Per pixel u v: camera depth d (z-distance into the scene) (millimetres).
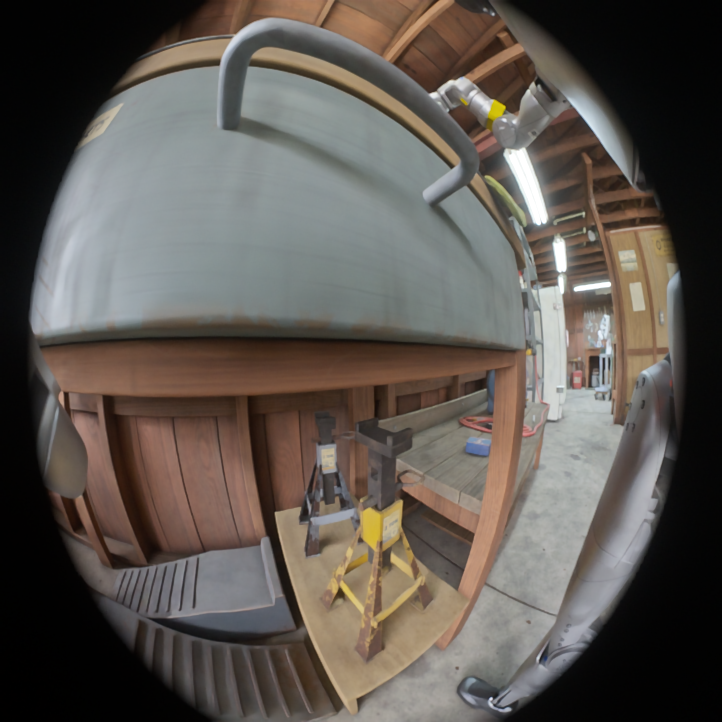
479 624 254
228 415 549
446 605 227
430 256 89
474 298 114
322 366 79
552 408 1599
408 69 766
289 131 52
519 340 185
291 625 308
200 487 502
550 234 2016
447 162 115
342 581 251
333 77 57
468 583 237
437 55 587
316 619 224
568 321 3224
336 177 63
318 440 490
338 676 110
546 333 1694
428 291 87
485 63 407
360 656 149
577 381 2650
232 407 556
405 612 235
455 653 193
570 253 2232
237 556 418
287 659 198
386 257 74
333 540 457
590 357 2594
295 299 56
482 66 445
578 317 2917
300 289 56
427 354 112
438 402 1161
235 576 343
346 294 64
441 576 498
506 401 239
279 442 677
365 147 71
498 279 148
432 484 508
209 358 56
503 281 158
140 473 359
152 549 309
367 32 463
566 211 1359
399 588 297
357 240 67
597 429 938
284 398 651
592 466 594
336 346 82
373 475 264
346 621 225
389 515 241
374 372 92
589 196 766
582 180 741
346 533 487
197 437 517
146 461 384
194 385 53
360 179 69
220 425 567
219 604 231
